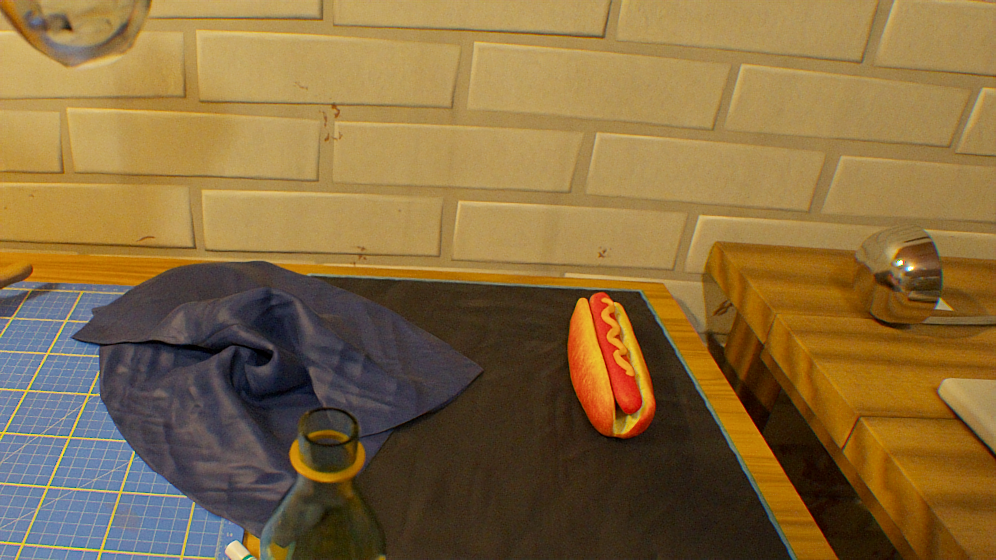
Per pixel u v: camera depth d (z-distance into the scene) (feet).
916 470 1.542
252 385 1.868
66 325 2.191
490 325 2.280
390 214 2.506
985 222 2.424
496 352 2.163
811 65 2.190
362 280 2.478
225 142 2.396
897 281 1.898
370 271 2.535
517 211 2.482
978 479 1.520
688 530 1.613
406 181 2.447
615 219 2.483
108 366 1.987
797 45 2.157
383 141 2.380
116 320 2.192
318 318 1.942
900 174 2.351
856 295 2.081
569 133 2.340
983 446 1.611
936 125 2.259
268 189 2.483
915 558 1.642
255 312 1.933
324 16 2.189
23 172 2.474
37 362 2.037
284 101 2.320
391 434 1.859
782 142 2.322
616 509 1.664
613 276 2.600
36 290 2.348
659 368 2.119
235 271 2.373
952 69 2.160
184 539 1.551
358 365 1.932
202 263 2.417
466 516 1.641
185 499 1.645
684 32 2.157
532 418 1.924
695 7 2.118
